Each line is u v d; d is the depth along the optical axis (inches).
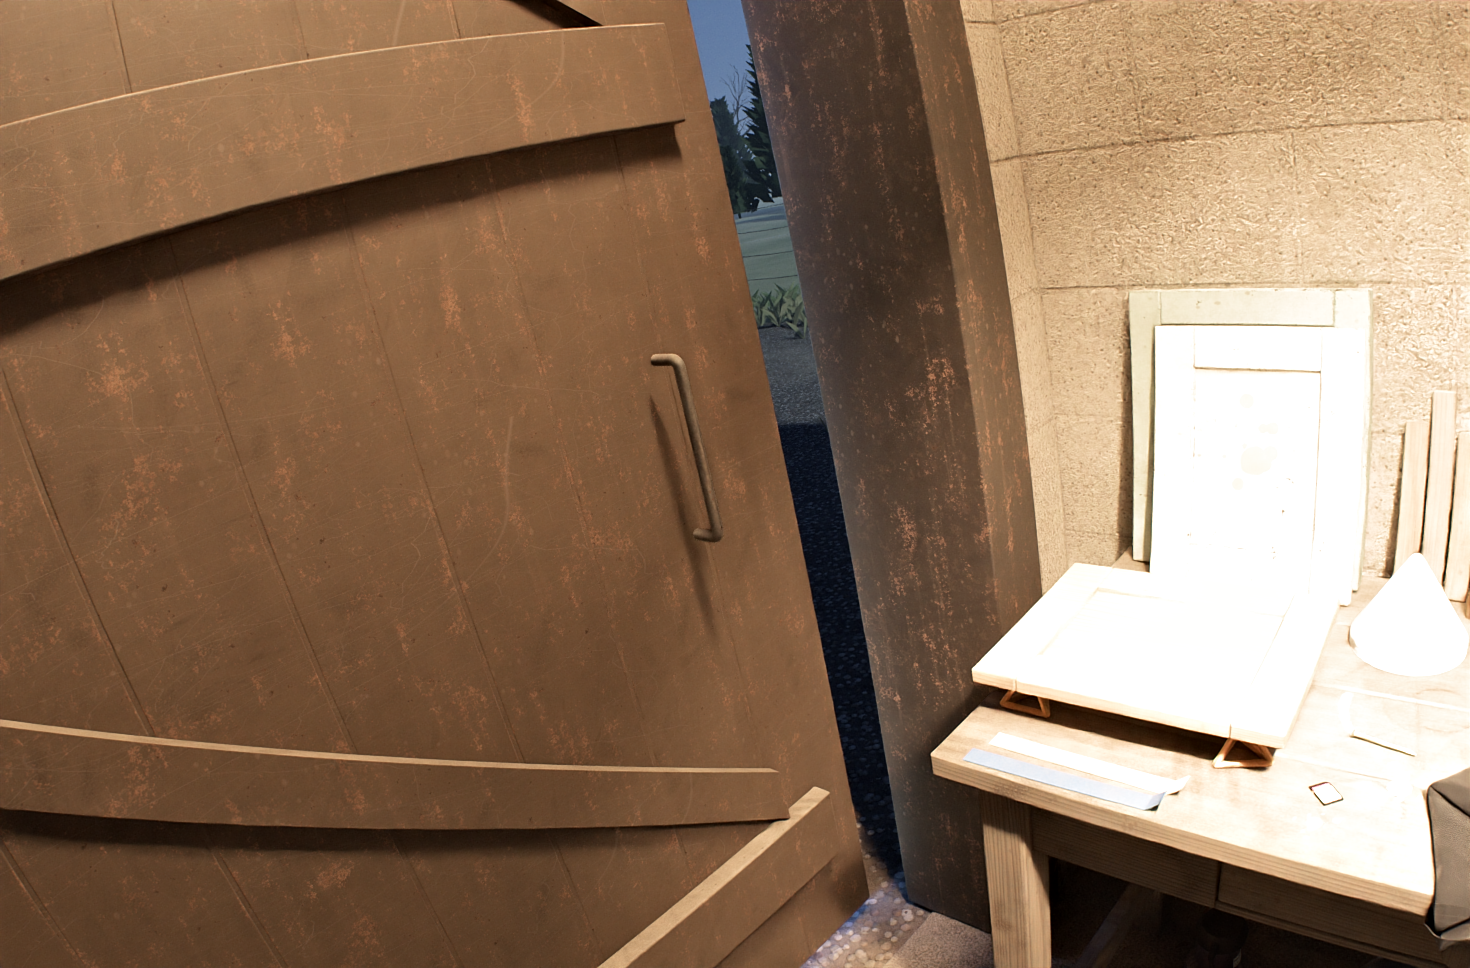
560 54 40.87
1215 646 37.90
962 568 53.29
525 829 46.04
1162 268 47.31
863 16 43.06
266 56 32.61
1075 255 50.71
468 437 41.74
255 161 31.81
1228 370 44.65
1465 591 38.87
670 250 48.98
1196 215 44.73
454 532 41.73
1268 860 29.33
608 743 49.48
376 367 38.13
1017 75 48.41
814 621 60.81
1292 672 34.14
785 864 59.17
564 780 46.46
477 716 43.48
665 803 51.70
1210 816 31.75
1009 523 52.37
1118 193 47.32
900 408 51.92
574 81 41.64
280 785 35.69
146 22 28.91
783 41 46.99
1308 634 36.22
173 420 32.20
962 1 45.47
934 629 56.76
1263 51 38.63
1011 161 50.25
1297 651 35.34
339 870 38.74
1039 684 38.30
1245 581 45.56
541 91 40.45
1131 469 53.57
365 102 34.61
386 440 38.86
